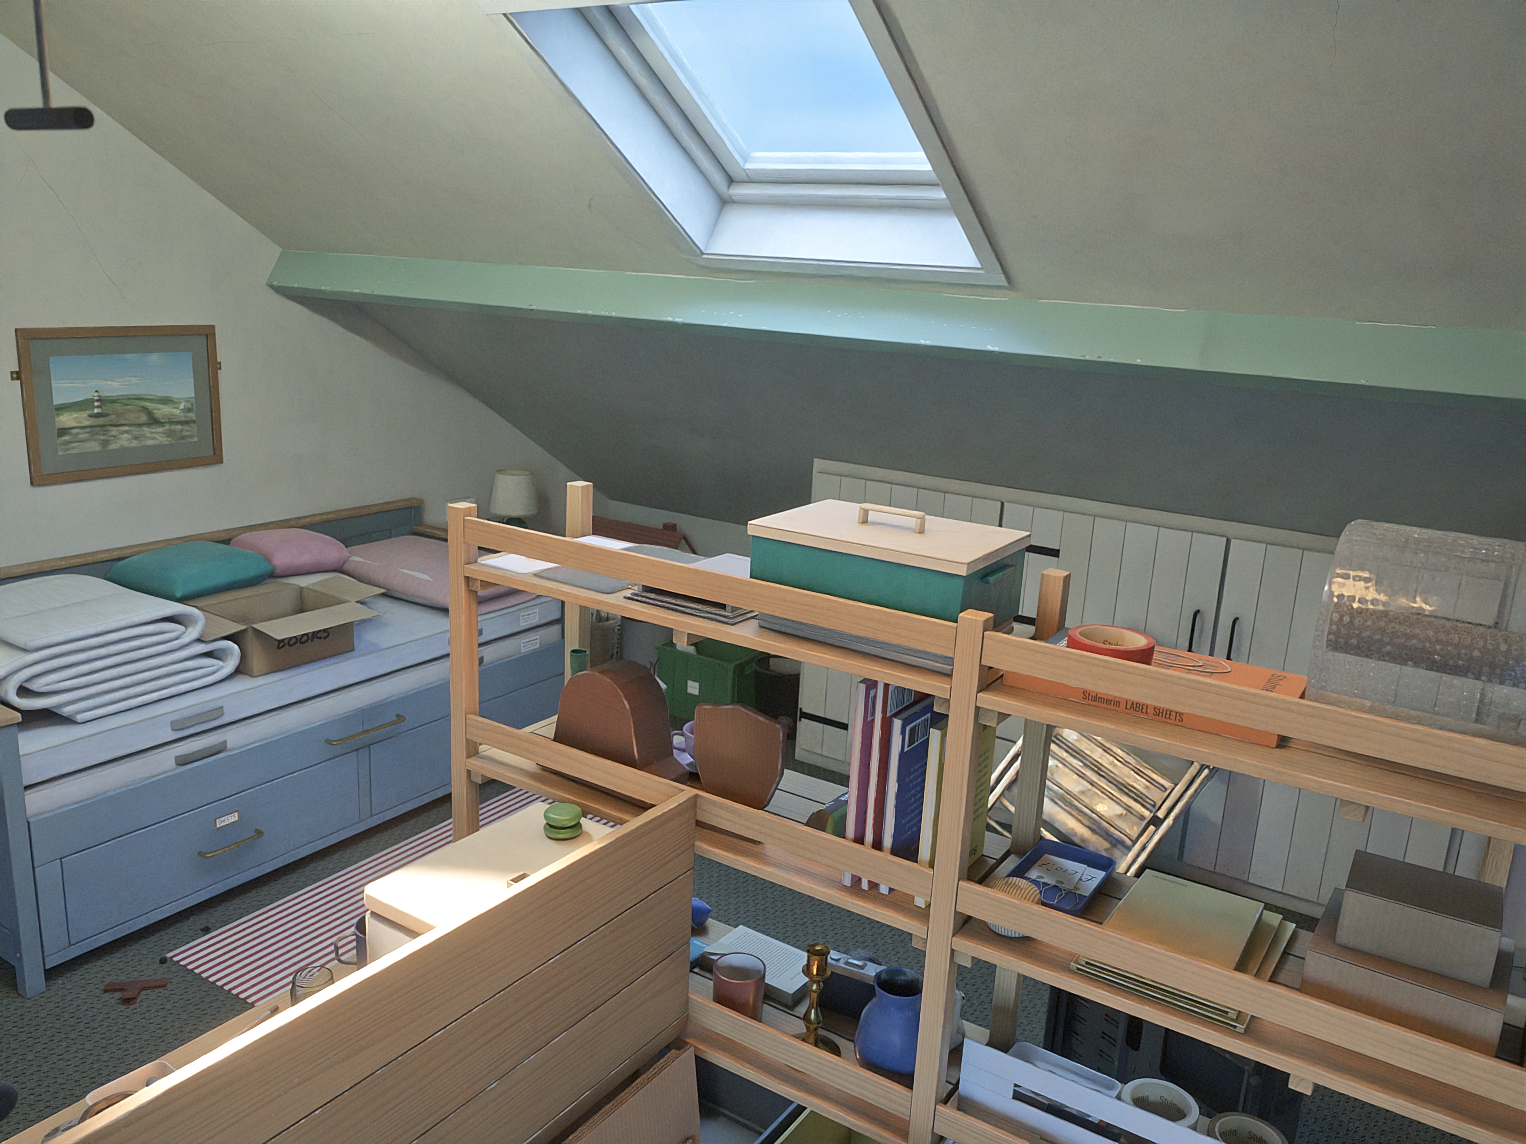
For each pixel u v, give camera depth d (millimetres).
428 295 3730
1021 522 3884
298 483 4397
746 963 1855
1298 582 3461
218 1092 1098
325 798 3577
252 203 3871
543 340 4129
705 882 3640
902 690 1580
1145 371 2615
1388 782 1230
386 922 1547
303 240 4023
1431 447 2779
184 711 3214
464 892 1553
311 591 3760
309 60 2888
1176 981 1356
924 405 3541
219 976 3049
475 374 4749
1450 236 2098
